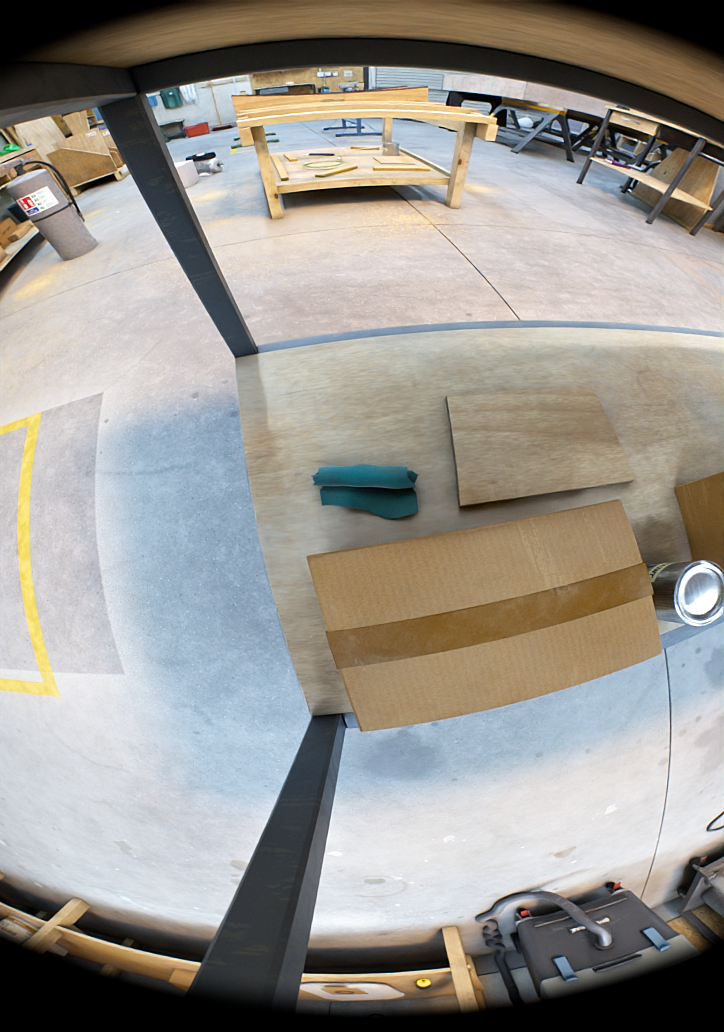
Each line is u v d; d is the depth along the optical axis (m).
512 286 0.930
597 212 1.221
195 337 0.863
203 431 0.772
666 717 0.561
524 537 0.349
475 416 0.531
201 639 0.639
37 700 0.571
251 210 1.139
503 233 1.054
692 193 1.017
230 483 0.735
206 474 0.741
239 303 0.903
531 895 0.341
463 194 1.201
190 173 1.265
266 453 0.527
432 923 0.321
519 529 0.351
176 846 0.444
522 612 0.326
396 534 0.491
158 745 0.557
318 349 0.586
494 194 1.220
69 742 0.539
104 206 1.360
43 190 0.630
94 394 0.814
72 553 0.688
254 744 0.570
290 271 0.950
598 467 0.508
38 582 0.665
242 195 1.222
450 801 0.520
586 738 0.560
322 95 0.664
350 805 0.520
